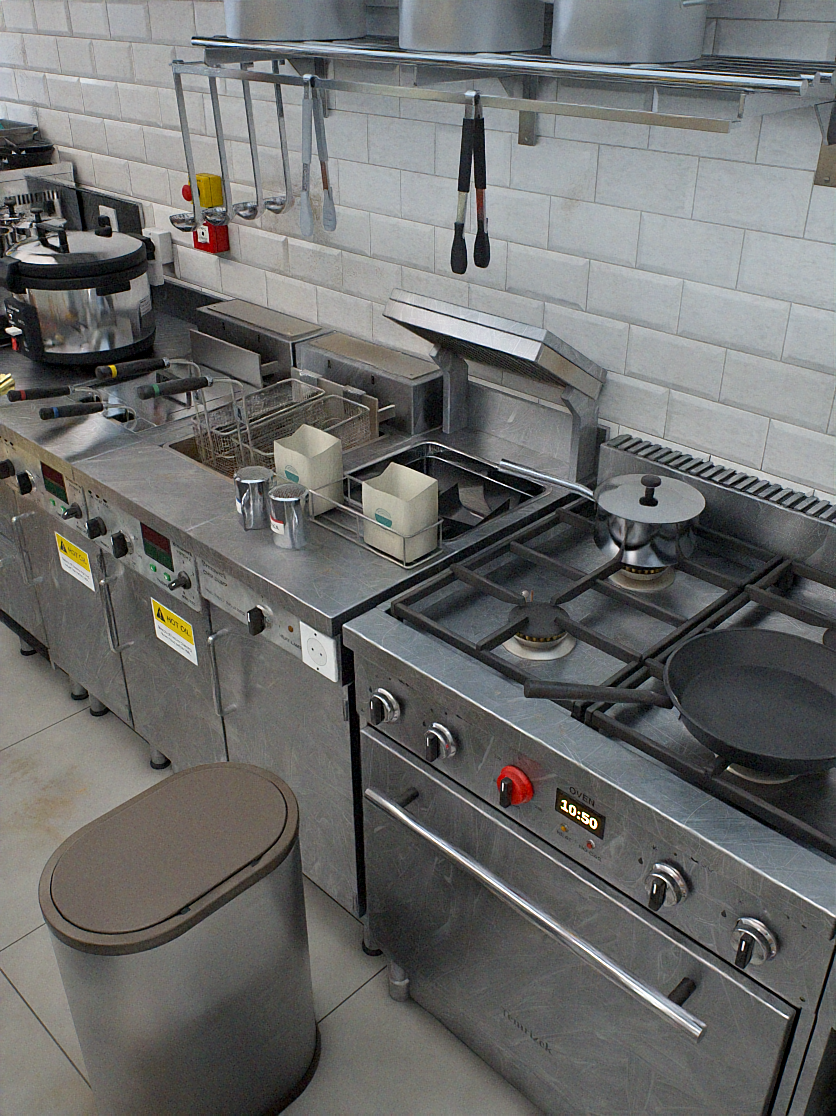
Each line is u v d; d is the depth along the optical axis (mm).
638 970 1379
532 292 2007
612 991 1438
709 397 1813
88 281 2447
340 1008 2013
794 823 1190
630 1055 1462
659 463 1855
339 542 1798
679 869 1267
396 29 2011
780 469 1762
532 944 1538
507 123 1904
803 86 1228
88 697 2870
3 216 2826
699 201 1689
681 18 1409
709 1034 1322
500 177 1961
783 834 1244
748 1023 1262
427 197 2112
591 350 1956
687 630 1544
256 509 1817
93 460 2099
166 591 2017
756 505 1736
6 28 3068
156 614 2125
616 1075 1505
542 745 1335
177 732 2275
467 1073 1894
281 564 1733
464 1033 1927
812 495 1743
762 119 1573
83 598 2386
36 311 2485
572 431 1960
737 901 1216
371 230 2269
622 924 1367
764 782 1321
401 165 2134
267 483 1804
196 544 1821
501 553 1762
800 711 1345
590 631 1513
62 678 2947
